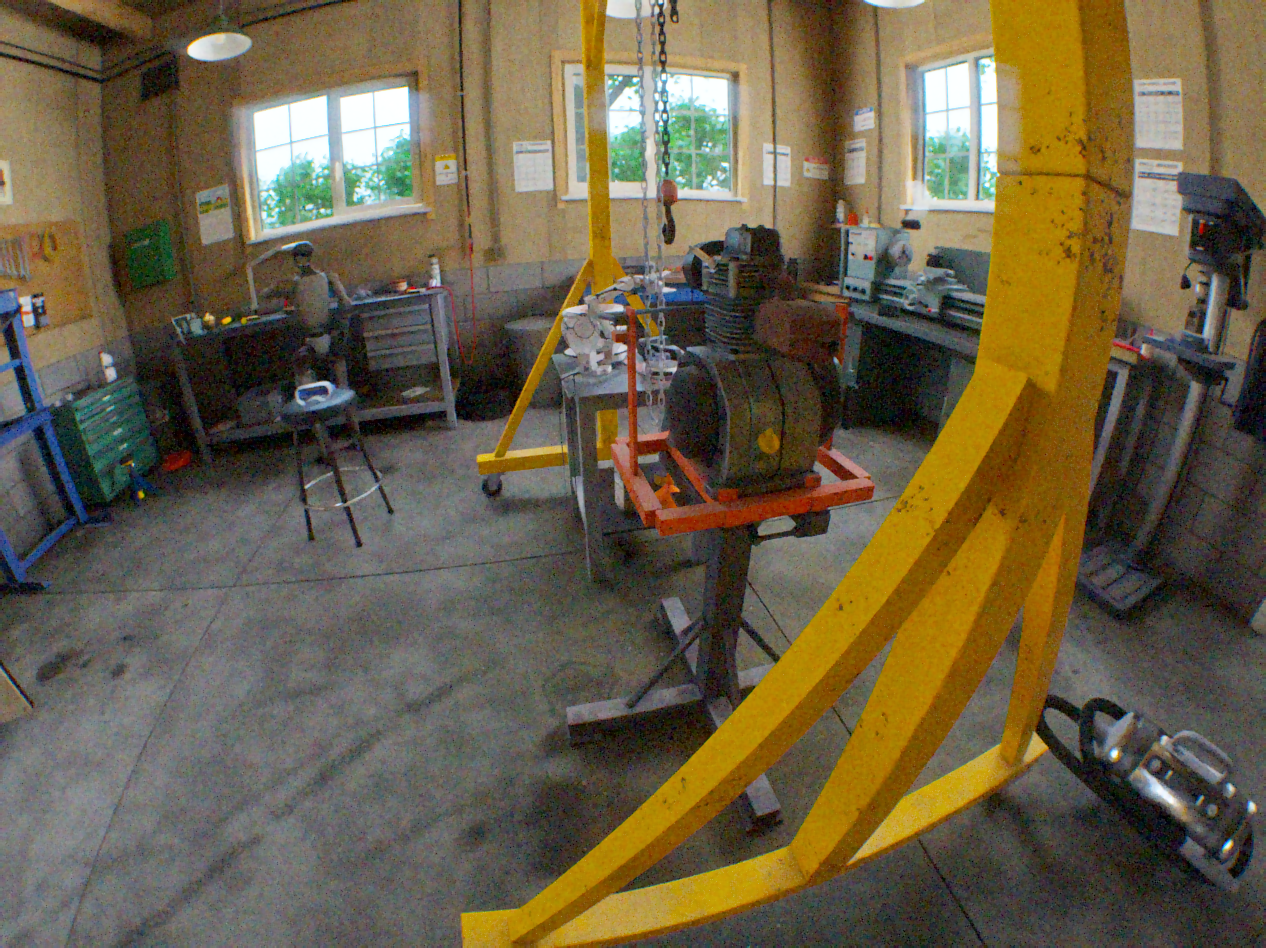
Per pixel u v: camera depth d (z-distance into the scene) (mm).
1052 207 223
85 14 1223
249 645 1368
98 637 1263
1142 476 1543
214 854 709
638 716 1140
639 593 1663
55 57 1334
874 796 470
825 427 795
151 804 767
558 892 506
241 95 2388
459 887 767
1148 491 1512
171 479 2592
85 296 2268
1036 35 179
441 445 2913
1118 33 147
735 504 763
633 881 793
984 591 330
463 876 791
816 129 3361
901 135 2695
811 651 359
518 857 842
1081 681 1039
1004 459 288
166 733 982
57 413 1876
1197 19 607
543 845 872
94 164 2111
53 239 1854
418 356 2899
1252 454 968
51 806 622
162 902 551
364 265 3180
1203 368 966
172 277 2750
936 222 2647
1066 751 741
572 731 1117
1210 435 1169
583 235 3434
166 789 822
